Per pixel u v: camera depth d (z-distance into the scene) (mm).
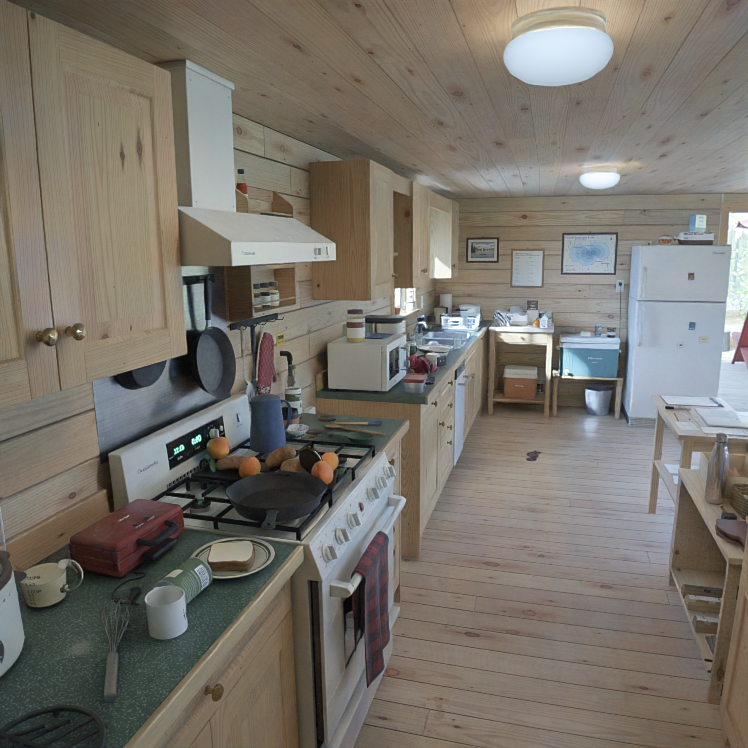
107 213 1233
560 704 2204
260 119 2460
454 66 1770
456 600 2906
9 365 1017
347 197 3046
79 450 1623
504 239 6338
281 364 2866
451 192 5724
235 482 1768
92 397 1664
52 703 994
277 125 2585
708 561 2908
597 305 6205
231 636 1203
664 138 2902
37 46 1029
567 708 2182
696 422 3142
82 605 1288
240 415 2329
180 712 1032
